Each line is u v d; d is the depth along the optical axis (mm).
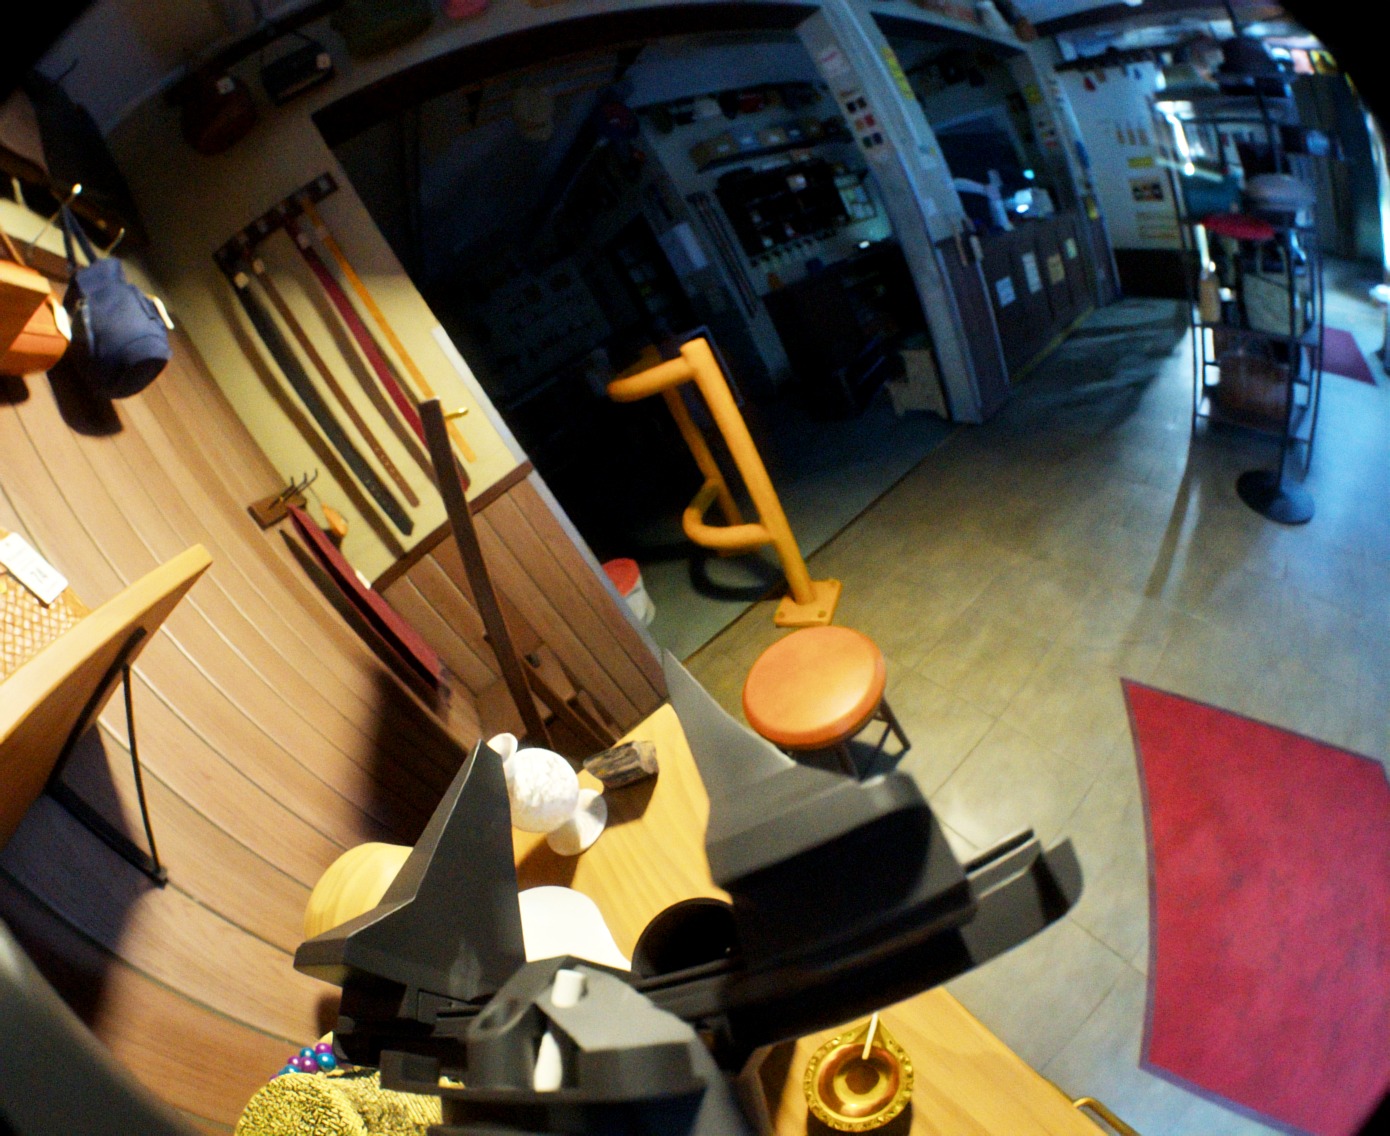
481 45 736
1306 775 499
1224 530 1055
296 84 513
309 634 761
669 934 258
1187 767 750
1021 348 2361
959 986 744
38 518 213
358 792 608
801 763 1397
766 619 1965
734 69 2357
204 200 592
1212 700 801
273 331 873
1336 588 636
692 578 2462
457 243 3748
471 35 707
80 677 119
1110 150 1874
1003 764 1071
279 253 791
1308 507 818
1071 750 985
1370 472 630
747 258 3472
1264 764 603
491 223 3757
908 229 1779
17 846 95
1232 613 887
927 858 50
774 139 2892
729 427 1440
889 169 1579
